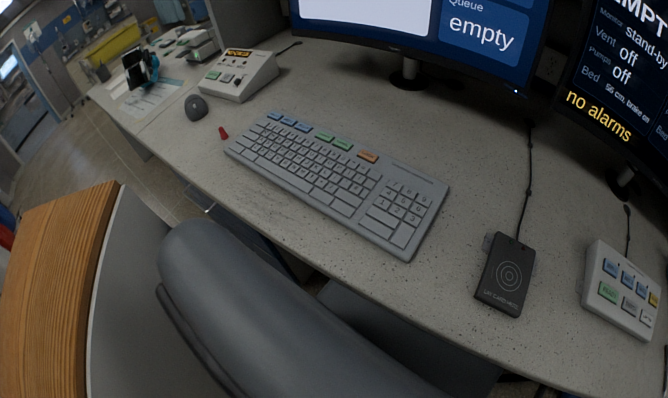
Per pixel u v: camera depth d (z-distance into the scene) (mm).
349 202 383
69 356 231
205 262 108
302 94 581
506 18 264
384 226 355
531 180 378
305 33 509
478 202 375
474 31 314
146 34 1548
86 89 2810
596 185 354
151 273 507
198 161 495
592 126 266
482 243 337
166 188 1482
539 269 297
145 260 495
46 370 202
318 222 388
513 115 486
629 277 206
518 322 263
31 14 1263
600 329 211
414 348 444
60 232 384
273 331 90
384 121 498
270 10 777
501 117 484
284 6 788
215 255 112
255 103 584
